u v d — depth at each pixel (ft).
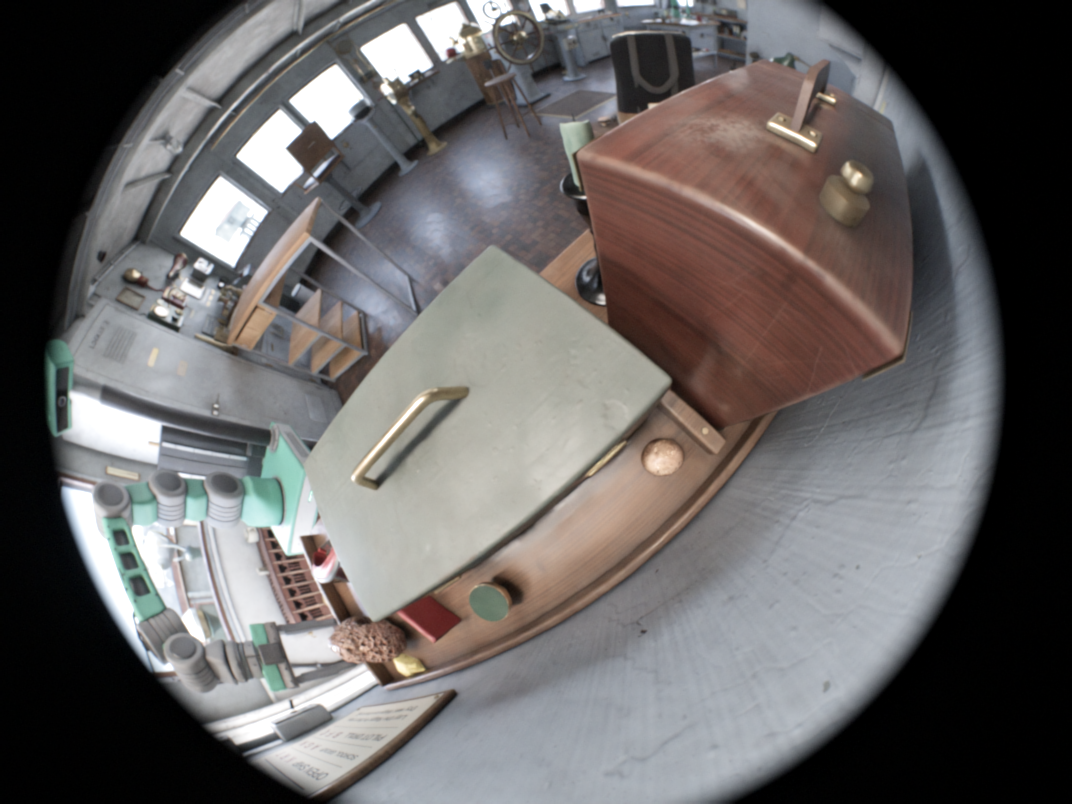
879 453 0.195
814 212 0.211
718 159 0.286
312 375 6.293
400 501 0.628
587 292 1.244
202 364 2.843
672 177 0.303
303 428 4.450
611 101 6.920
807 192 0.220
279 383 4.622
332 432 0.796
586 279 1.244
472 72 7.858
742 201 0.256
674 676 0.225
